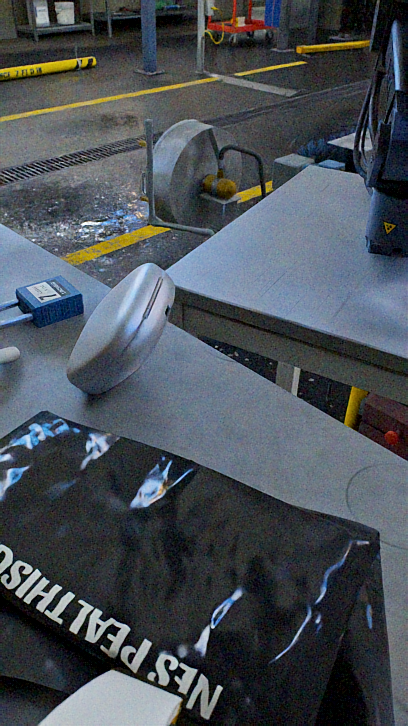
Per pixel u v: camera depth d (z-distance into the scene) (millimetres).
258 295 507
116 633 241
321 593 250
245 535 276
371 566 290
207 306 511
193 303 518
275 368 1885
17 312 485
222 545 273
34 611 246
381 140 507
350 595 255
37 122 4236
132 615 247
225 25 7201
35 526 277
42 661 236
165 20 8977
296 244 591
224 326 515
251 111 4599
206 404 394
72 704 152
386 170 511
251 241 596
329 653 239
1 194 3079
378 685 239
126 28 8391
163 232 2723
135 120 4324
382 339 455
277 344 495
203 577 261
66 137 3942
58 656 241
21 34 7528
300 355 489
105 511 293
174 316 538
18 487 293
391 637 265
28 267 550
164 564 267
